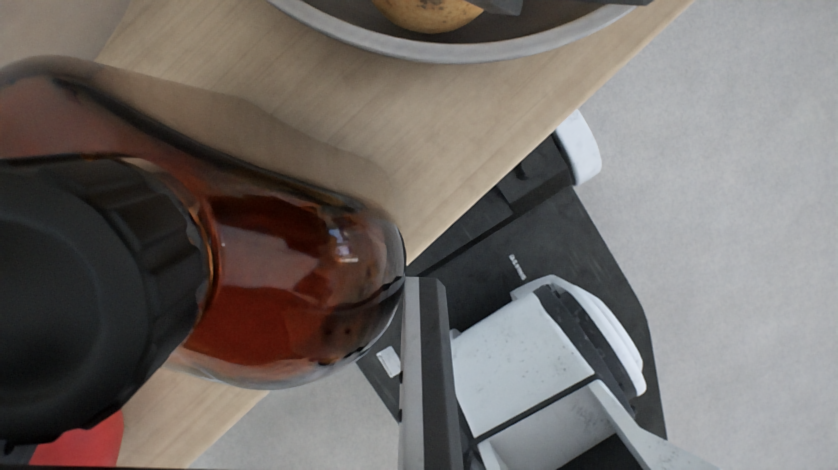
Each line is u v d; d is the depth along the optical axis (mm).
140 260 65
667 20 275
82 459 229
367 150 275
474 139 277
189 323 79
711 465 350
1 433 66
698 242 1194
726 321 1223
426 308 124
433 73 271
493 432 449
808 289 1224
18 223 63
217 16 262
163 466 290
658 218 1182
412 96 272
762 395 1252
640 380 515
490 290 1005
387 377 1015
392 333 1005
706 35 1135
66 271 64
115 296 64
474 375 508
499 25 247
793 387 1254
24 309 63
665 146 1161
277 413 1190
